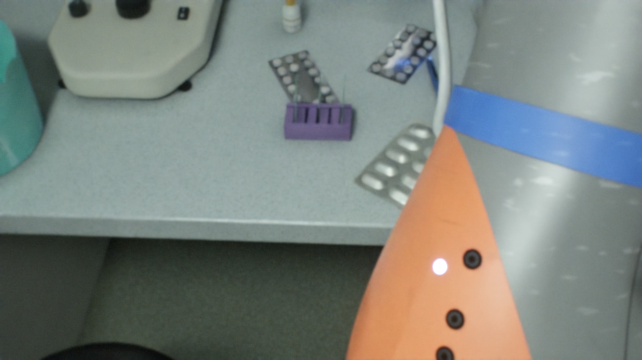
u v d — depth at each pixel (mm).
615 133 258
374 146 896
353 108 941
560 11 268
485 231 278
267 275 1680
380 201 840
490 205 278
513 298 270
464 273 281
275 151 896
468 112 298
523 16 281
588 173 261
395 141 899
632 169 259
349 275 1673
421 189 319
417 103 943
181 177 873
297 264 1697
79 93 951
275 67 997
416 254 300
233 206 842
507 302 271
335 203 840
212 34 1017
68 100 967
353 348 331
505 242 272
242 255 1719
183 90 969
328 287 1654
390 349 299
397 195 837
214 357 1551
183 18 989
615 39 257
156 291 1662
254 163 884
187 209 841
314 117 901
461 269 281
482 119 287
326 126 888
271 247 1731
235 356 1550
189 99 962
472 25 1044
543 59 272
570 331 265
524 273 269
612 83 258
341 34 1040
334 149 895
